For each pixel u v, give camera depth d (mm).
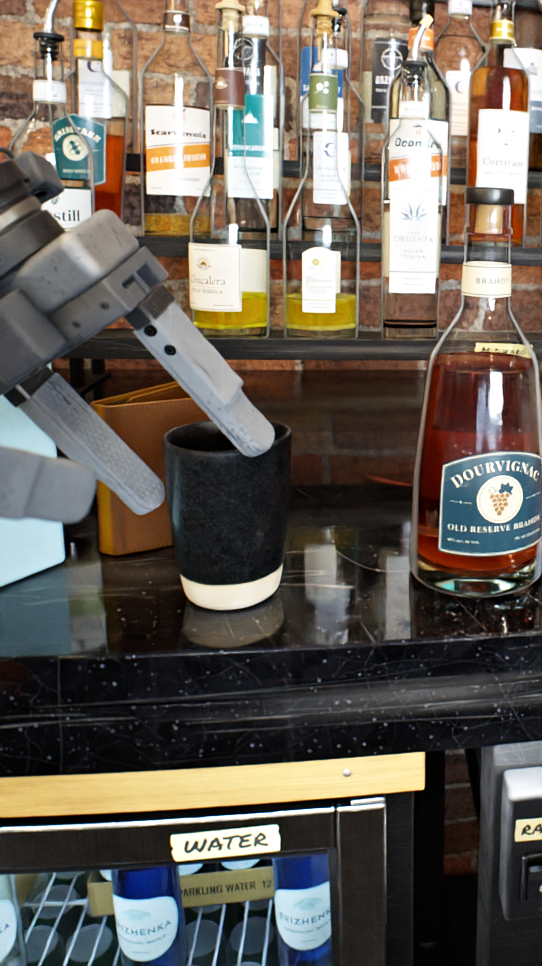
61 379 437
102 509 523
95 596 469
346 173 935
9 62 1047
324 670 434
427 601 489
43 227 382
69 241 363
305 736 437
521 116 967
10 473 268
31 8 1043
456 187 1200
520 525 496
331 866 542
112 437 451
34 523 487
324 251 827
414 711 448
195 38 1094
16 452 270
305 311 835
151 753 420
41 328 372
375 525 606
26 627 428
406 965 619
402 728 448
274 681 429
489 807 510
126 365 1137
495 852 508
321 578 513
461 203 1205
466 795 1355
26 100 1059
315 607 474
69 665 404
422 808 1281
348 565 534
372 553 555
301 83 1020
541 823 479
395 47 1027
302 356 825
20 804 478
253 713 429
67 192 779
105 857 503
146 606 462
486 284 494
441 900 1316
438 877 1307
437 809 1287
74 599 464
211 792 504
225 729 427
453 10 1055
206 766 427
